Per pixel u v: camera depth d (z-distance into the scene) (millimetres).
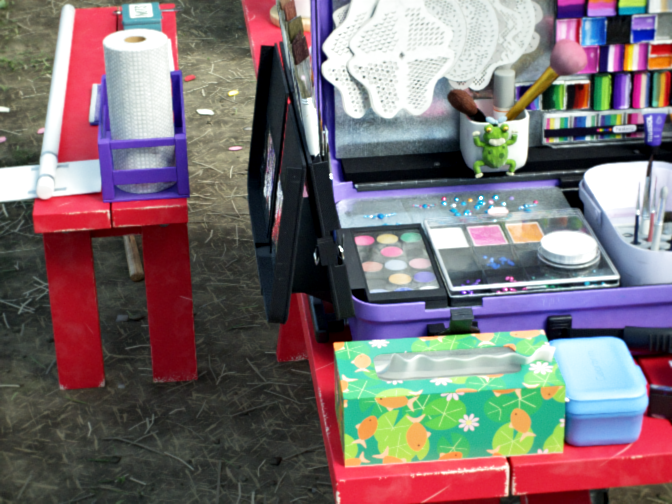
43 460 2999
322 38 2012
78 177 3053
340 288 1684
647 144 2066
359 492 1644
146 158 2951
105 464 2983
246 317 3475
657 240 1797
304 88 1603
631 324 1801
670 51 2056
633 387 1659
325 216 1645
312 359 1855
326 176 1625
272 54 1956
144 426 3096
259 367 3285
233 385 3224
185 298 3159
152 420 3107
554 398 1638
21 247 3804
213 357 3325
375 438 1641
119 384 3231
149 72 2883
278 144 1840
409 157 2081
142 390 3215
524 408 1641
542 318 1785
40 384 3244
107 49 2880
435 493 1654
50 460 2999
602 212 1896
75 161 3141
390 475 1640
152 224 2963
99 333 3175
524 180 2064
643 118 2056
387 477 1639
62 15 3860
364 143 2078
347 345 1713
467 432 1648
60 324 3156
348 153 2081
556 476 1662
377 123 2067
